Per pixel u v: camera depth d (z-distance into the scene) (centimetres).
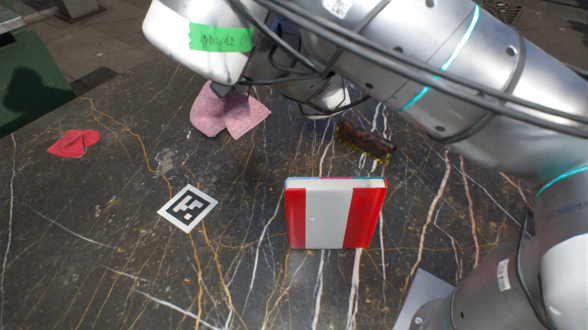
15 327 56.4
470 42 23.1
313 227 59.5
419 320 55.1
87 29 310.1
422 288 59.4
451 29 23.0
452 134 26.9
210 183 77.9
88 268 63.6
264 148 85.8
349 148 85.7
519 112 16.2
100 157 83.7
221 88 74.2
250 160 82.9
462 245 66.7
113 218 71.3
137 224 70.3
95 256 65.3
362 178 52.6
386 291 60.5
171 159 83.2
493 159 26.9
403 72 16.8
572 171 26.6
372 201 53.5
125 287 61.1
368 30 23.5
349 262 64.3
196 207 73.2
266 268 63.5
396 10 22.8
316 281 61.8
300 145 86.5
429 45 23.2
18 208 73.1
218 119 93.1
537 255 27.0
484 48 23.2
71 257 65.2
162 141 87.7
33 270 63.3
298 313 57.9
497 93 17.7
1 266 63.9
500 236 68.1
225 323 56.8
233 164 82.0
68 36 300.7
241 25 27.1
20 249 66.4
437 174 79.6
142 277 62.4
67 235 68.5
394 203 73.8
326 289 60.7
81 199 74.8
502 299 31.8
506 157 26.1
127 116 94.8
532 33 302.6
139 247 66.6
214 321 57.0
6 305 58.9
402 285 61.2
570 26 312.0
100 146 86.4
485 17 23.9
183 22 25.8
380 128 91.0
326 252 65.8
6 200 74.6
